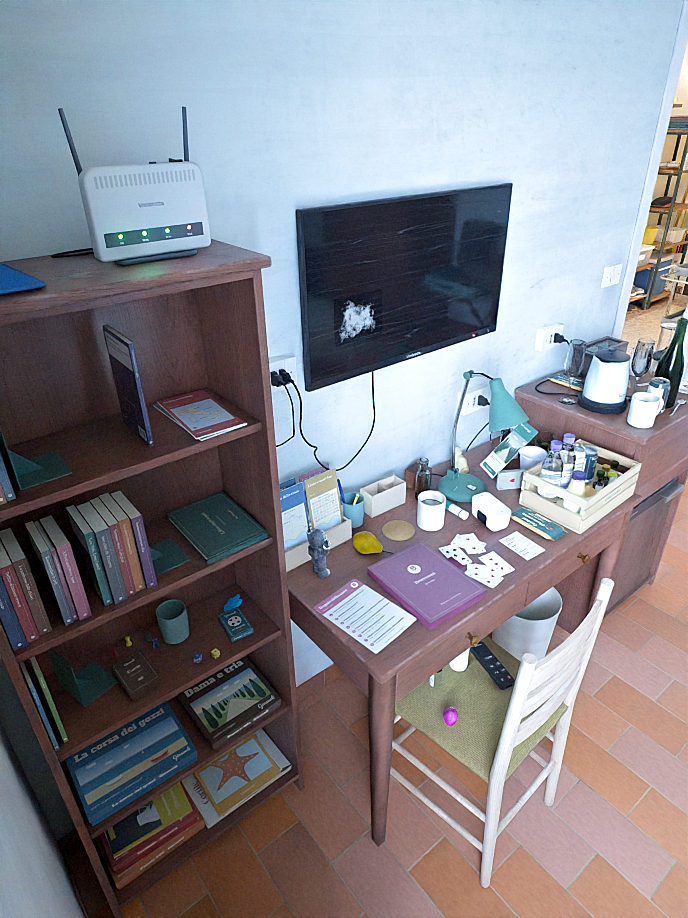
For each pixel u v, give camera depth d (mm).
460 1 1427
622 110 1981
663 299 6388
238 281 1112
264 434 1235
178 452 1131
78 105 1029
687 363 3288
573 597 2310
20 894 652
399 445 1929
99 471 1068
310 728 2038
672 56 2030
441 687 1640
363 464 1855
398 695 1413
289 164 1314
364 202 1394
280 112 1256
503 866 1662
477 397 2042
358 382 1704
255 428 1224
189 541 1362
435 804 1666
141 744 1528
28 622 1095
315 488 1617
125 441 1163
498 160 1711
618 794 1830
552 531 1719
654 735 1999
